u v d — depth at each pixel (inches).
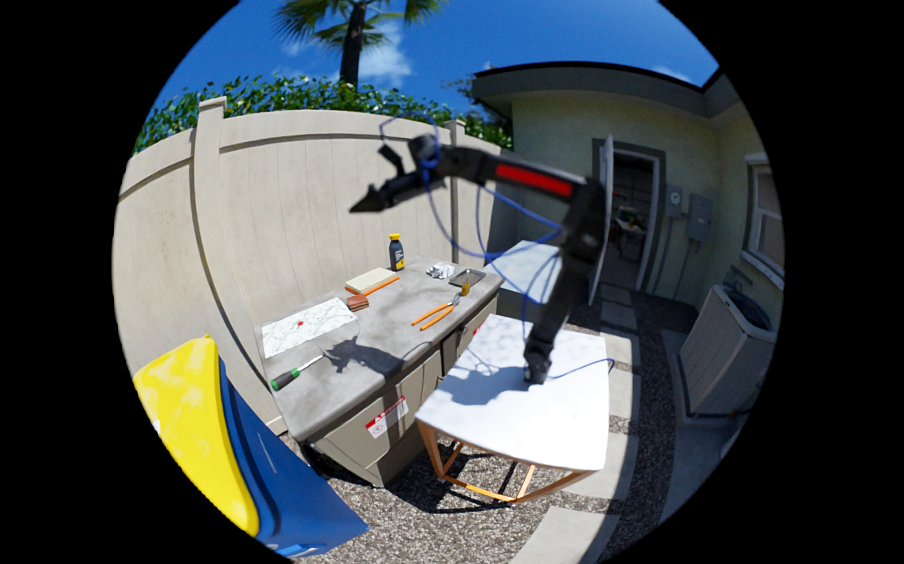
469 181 13.49
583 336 22.27
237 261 24.27
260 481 5.19
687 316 61.25
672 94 33.09
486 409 15.10
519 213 127.95
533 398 15.53
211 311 19.88
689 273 68.01
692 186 54.35
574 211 10.76
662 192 69.97
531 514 17.42
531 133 108.33
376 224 49.15
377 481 22.83
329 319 28.36
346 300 34.04
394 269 44.78
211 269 18.82
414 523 17.44
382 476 23.57
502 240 114.06
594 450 9.03
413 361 23.16
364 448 19.55
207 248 17.76
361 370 20.11
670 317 65.60
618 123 73.10
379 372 20.09
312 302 32.94
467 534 14.91
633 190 224.70
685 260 67.31
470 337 37.03
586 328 73.41
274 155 25.59
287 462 14.31
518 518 17.18
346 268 44.83
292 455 18.46
